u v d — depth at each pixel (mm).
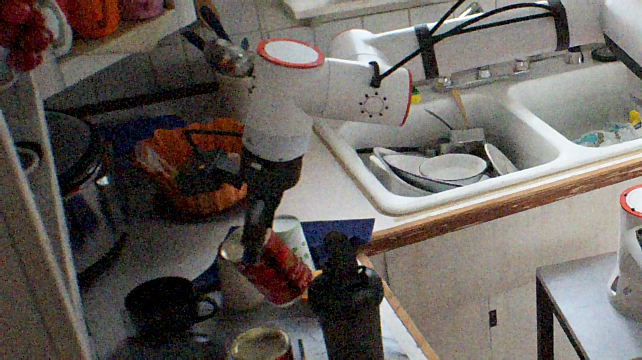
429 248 1639
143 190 1665
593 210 1818
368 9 1997
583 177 1727
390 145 1994
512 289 1819
